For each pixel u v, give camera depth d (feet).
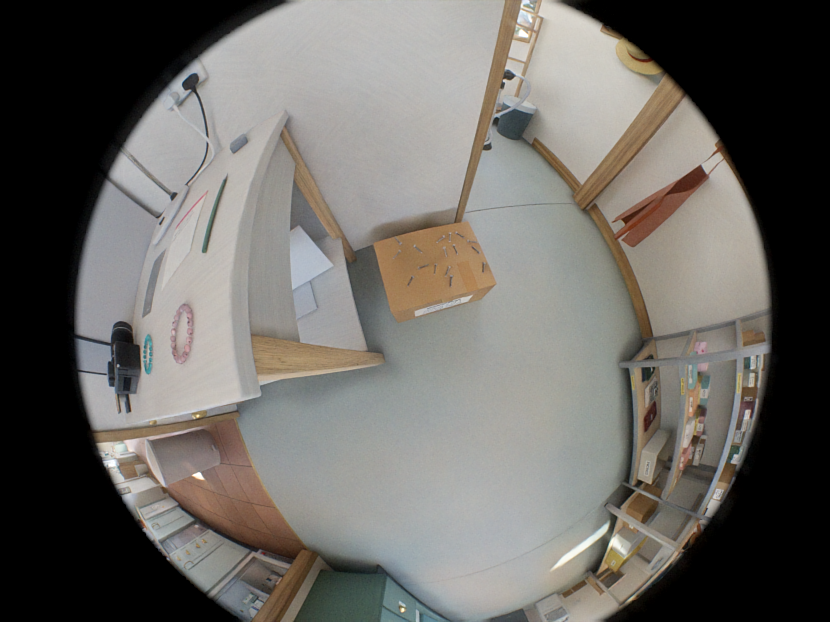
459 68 0.652
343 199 1.924
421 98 0.955
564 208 3.400
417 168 1.828
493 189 3.381
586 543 1.741
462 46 0.415
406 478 2.410
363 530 2.137
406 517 2.244
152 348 0.298
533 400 2.655
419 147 1.535
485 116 1.189
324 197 1.771
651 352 2.415
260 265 0.614
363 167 1.590
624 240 2.453
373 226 2.628
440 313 2.876
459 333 2.828
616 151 1.601
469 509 2.287
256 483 2.173
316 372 0.880
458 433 2.564
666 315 2.068
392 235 3.012
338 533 2.078
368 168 1.626
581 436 2.511
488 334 2.833
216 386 0.307
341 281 2.192
